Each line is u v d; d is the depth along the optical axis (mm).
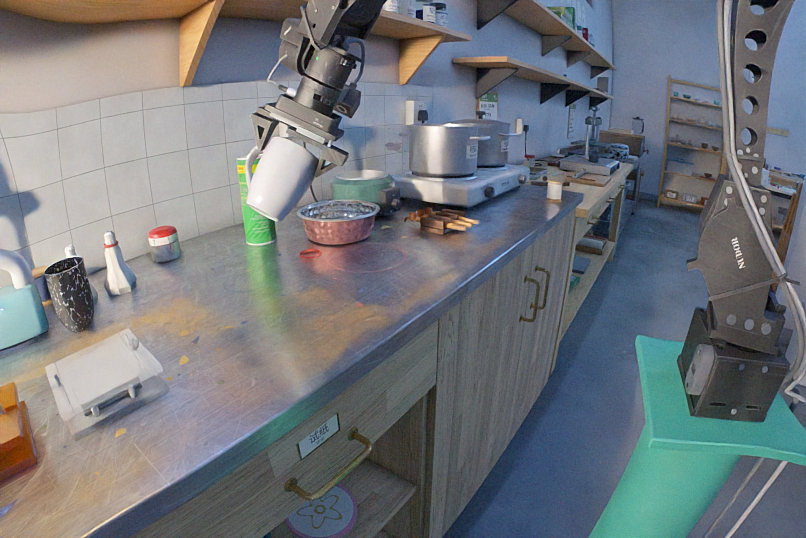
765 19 206
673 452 318
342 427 483
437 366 671
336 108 641
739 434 260
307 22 447
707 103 3988
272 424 356
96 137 617
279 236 861
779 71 3458
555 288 1299
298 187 547
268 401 377
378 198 964
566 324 1841
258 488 379
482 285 755
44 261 569
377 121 1295
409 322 525
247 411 362
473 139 1039
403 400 598
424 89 1466
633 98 4868
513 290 919
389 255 751
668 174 4903
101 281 634
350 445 506
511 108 2192
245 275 665
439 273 672
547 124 2791
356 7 426
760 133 235
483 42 1778
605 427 1419
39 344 421
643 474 356
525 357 1165
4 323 386
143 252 764
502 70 1699
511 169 1276
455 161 1054
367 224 815
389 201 963
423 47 1253
